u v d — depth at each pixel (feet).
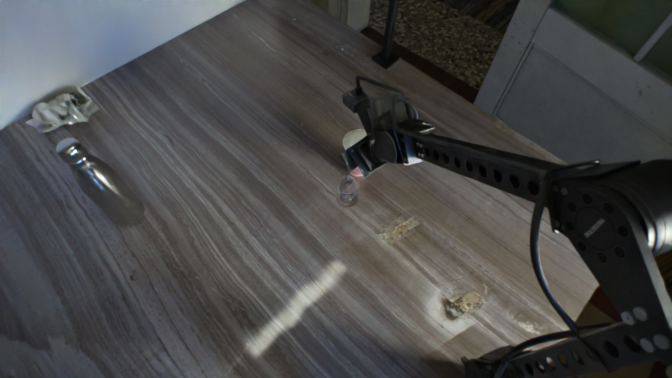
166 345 2.445
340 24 4.112
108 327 2.491
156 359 2.402
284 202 2.994
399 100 2.317
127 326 2.497
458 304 2.628
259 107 3.484
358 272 2.724
